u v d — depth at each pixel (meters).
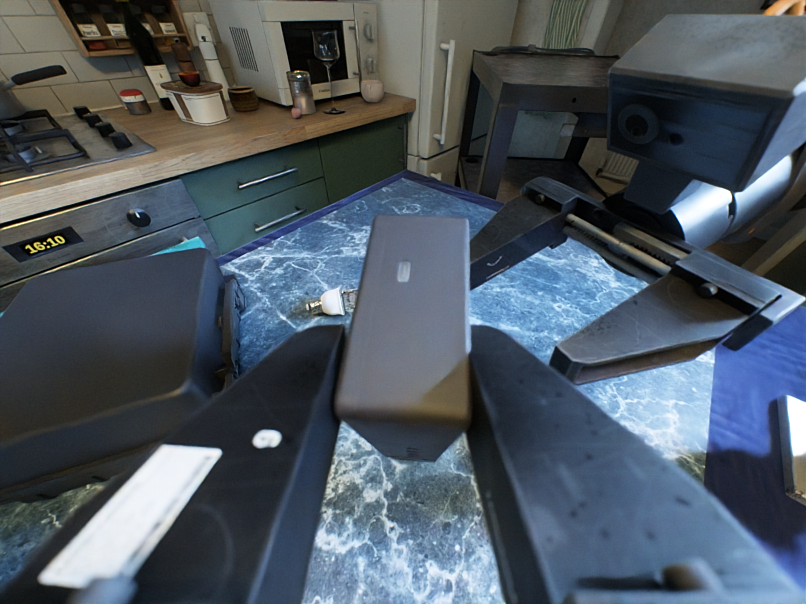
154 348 0.310
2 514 0.309
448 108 1.201
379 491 0.332
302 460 0.057
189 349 0.310
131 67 0.990
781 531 0.316
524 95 0.709
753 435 0.386
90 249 0.685
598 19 1.271
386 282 0.098
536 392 0.071
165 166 0.714
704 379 0.442
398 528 0.309
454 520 0.315
